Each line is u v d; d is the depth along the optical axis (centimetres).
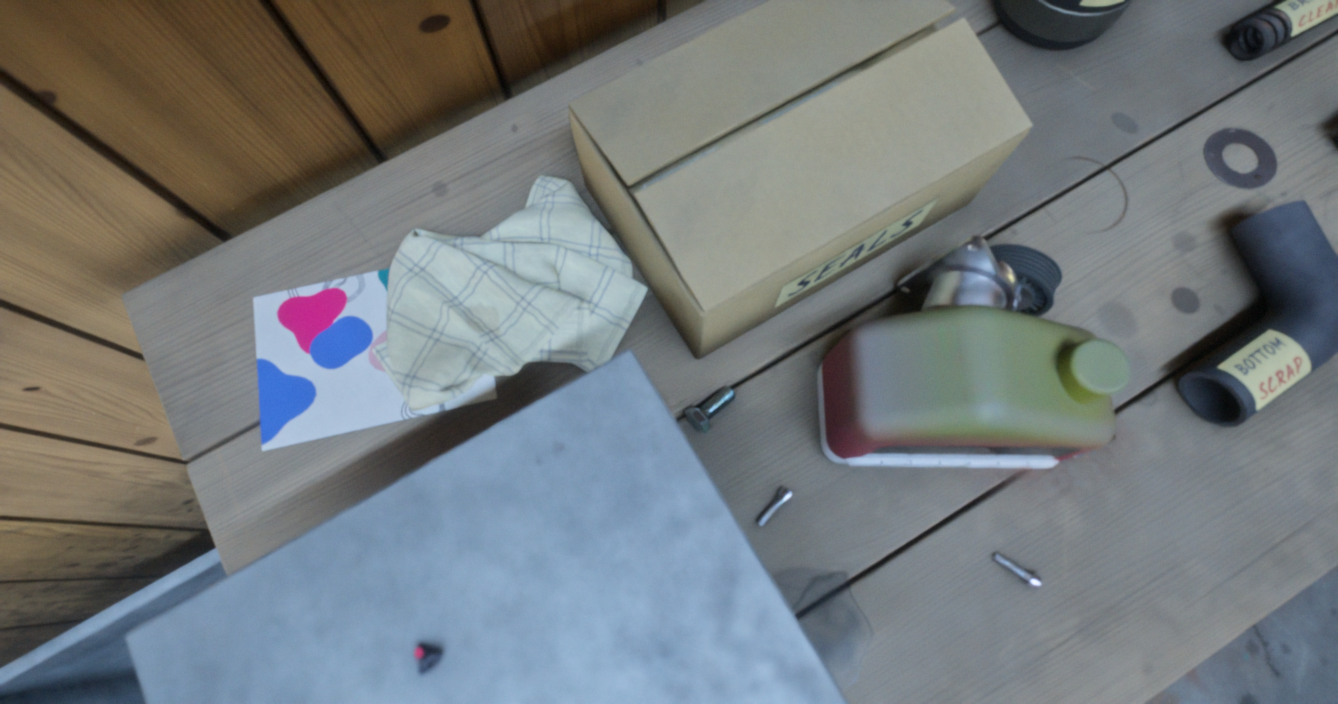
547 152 58.1
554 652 30.8
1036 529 48.1
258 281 55.4
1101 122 57.4
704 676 30.3
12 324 55.5
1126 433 49.8
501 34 56.5
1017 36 60.1
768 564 47.9
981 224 55.0
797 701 29.9
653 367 52.3
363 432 51.5
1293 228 49.4
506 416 51.6
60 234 50.5
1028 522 48.2
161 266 58.4
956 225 55.0
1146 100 57.9
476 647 30.9
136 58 42.8
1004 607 46.7
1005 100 45.5
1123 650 45.7
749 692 30.1
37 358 60.1
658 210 42.9
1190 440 49.6
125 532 97.6
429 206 56.9
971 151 44.9
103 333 61.5
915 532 48.3
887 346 40.9
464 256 52.4
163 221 54.5
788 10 48.3
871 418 40.4
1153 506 48.3
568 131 58.6
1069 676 45.3
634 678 30.4
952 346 38.7
